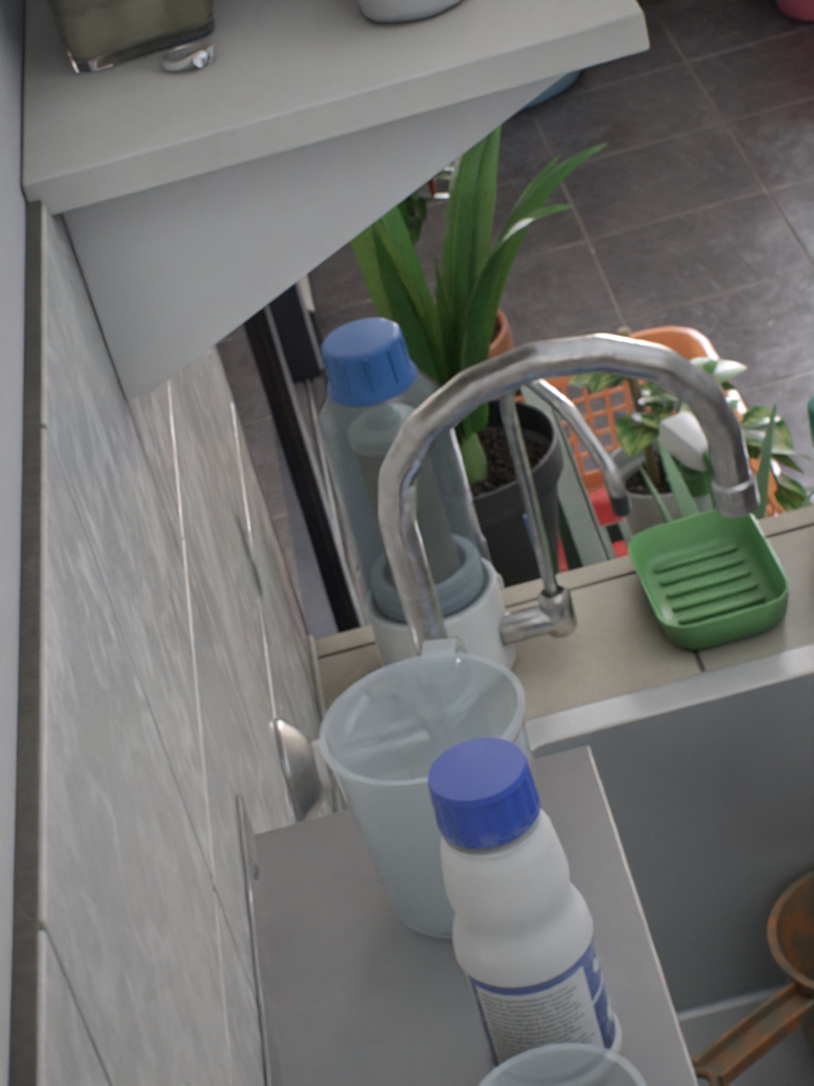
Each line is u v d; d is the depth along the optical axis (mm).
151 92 995
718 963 1690
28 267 901
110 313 1012
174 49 1017
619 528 2324
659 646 1646
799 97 4337
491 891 838
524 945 849
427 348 1809
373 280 1772
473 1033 926
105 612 816
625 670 1633
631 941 946
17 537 735
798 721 1601
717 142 4267
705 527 1722
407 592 1262
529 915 843
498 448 1912
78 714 710
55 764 654
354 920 995
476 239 1841
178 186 987
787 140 4207
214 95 976
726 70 4508
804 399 3504
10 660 673
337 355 1533
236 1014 871
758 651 1616
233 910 937
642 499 2159
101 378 974
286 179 991
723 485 1252
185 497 1172
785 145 4193
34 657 682
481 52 946
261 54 1000
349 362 1529
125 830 738
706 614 1652
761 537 1680
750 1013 1556
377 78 950
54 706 675
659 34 4721
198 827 902
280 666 1454
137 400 1082
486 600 1625
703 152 4248
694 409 1228
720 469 1247
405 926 984
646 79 4562
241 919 954
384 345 1530
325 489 3613
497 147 1839
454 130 988
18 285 876
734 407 2159
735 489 1250
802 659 1596
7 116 970
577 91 4593
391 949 975
